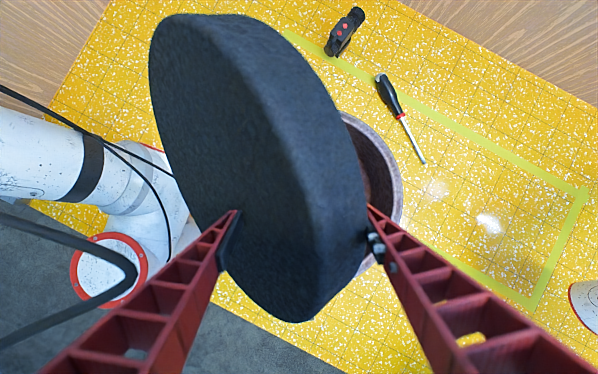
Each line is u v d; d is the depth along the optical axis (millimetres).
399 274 66
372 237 82
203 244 81
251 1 632
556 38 542
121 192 346
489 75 642
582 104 646
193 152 127
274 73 72
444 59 640
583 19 487
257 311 605
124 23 622
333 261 81
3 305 1308
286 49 80
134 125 613
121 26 621
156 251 413
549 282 627
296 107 71
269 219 92
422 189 626
